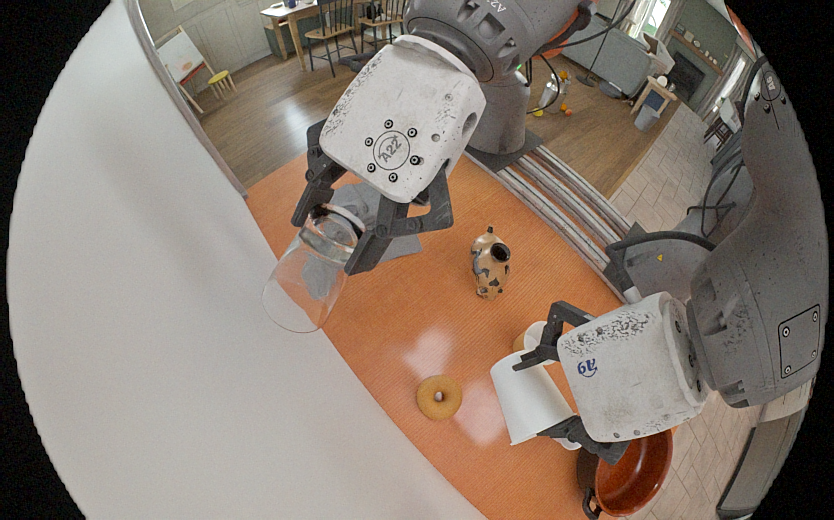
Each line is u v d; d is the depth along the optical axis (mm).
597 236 673
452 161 176
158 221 143
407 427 496
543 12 108
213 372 118
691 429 1004
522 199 715
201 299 155
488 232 576
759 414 895
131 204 111
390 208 177
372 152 165
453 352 559
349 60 179
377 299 601
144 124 170
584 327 175
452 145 159
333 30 1854
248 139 1825
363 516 132
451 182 741
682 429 1014
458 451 477
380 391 523
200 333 129
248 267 331
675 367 99
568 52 2600
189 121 425
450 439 487
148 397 63
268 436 123
